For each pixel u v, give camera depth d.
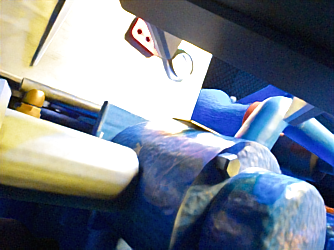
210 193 0.128
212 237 0.120
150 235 0.135
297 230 0.116
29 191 0.121
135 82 0.380
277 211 0.109
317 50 0.069
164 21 0.095
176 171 0.137
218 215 0.122
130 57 0.370
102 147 0.146
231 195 0.125
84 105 0.226
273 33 0.072
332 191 0.790
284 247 0.111
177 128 0.187
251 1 0.068
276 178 0.127
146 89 0.392
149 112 0.401
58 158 0.125
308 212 0.122
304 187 0.122
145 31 0.368
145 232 0.139
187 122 0.179
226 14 0.075
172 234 0.121
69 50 0.319
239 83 1.848
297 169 0.504
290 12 0.065
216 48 0.092
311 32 0.066
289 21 0.067
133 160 0.156
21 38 0.287
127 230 0.157
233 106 0.505
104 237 0.427
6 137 0.112
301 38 0.070
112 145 0.155
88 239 0.428
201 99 0.534
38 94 0.202
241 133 0.225
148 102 0.397
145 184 0.148
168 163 0.145
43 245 0.482
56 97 0.212
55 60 0.311
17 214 0.615
